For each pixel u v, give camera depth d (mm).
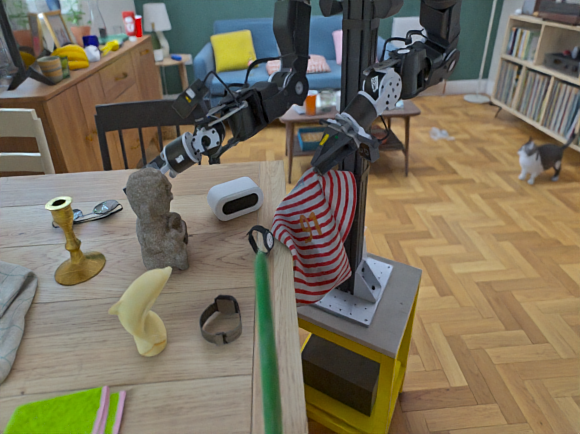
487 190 2512
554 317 1605
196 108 697
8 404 474
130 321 483
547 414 1264
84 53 1913
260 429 439
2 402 476
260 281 300
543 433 1214
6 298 605
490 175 2688
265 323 319
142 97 2636
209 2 3783
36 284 645
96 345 545
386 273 1086
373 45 763
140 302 486
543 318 1602
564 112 2793
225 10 3826
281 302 606
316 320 964
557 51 3024
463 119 3669
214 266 684
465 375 1389
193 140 710
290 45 784
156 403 469
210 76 3420
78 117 1754
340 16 3774
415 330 1567
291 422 445
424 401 1311
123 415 457
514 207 2330
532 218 2226
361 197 906
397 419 1261
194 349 535
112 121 1176
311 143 2647
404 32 3964
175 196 901
